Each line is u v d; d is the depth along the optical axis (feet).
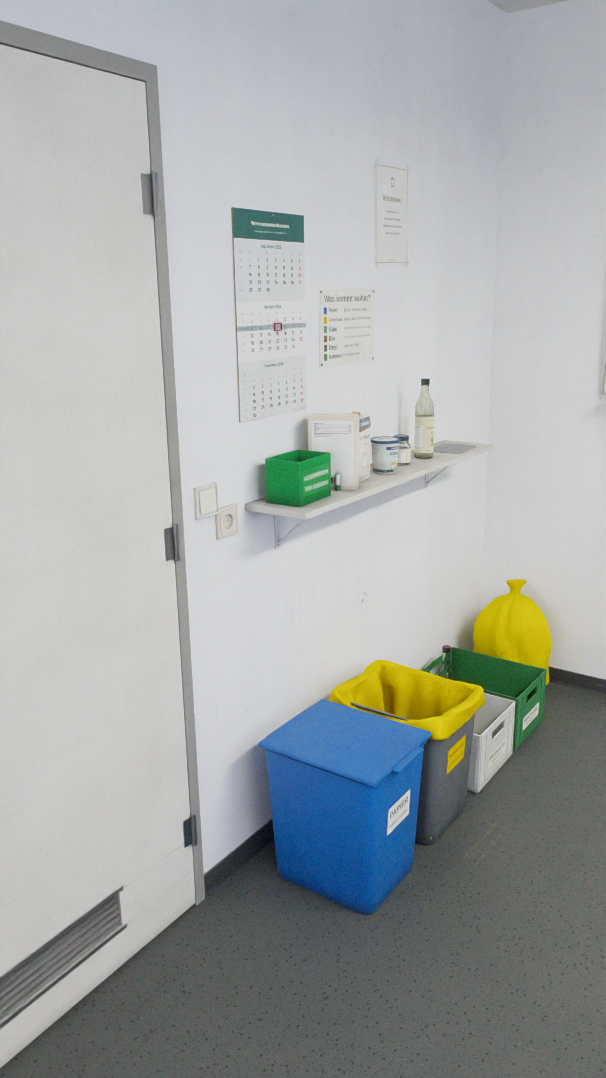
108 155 5.593
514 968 6.861
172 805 7.136
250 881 7.932
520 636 10.967
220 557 7.235
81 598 5.969
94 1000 6.612
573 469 11.034
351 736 7.666
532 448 11.286
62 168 5.315
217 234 6.615
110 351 5.854
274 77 6.892
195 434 6.747
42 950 6.152
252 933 7.283
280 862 7.915
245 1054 6.119
